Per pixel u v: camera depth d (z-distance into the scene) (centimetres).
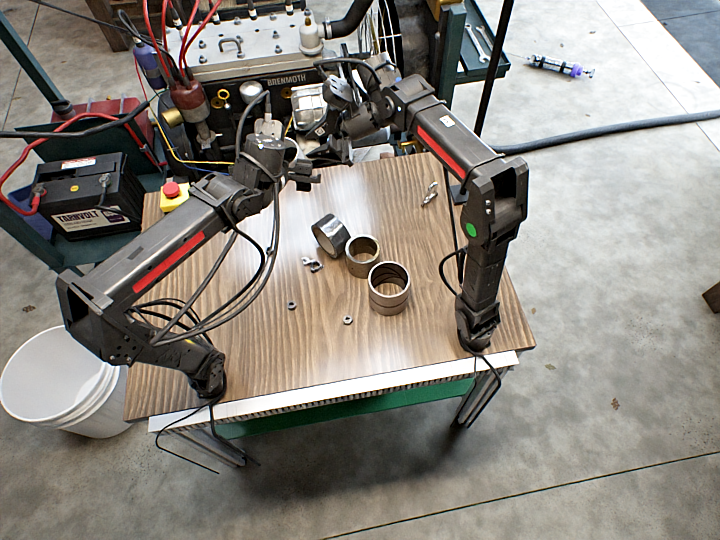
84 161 147.5
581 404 167.4
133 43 287.3
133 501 154.5
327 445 162.0
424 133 71.6
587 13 292.4
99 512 153.1
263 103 141.5
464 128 68.8
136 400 93.9
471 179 65.8
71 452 163.1
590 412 165.8
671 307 186.4
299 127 134.3
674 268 195.7
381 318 102.1
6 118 254.5
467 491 153.5
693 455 157.9
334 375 95.6
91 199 141.4
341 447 161.5
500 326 100.4
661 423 163.5
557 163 228.0
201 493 155.1
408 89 73.7
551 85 258.2
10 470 160.6
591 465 156.9
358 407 145.4
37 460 162.0
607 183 220.6
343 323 101.7
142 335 62.8
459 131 68.5
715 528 147.0
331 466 158.4
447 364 96.6
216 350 84.8
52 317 190.6
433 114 70.7
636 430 162.4
